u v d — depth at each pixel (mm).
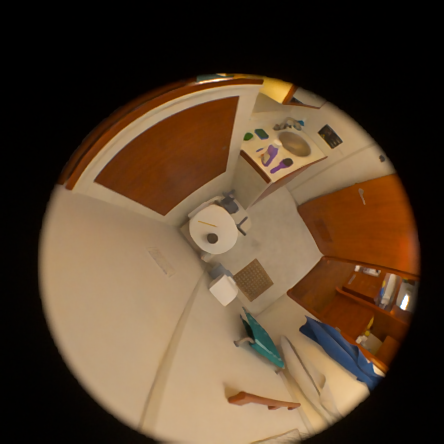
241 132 391
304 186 1109
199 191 814
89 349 64
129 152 186
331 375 417
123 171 232
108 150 121
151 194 467
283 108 380
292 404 242
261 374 435
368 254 729
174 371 169
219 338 431
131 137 142
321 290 1701
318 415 206
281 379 552
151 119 127
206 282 843
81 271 116
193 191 752
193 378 188
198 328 369
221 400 175
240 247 1462
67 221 96
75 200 121
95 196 206
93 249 164
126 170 239
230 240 973
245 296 1568
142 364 128
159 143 236
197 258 1114
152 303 267
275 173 591
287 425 153
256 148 552
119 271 220
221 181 886
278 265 1543
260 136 514
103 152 109
